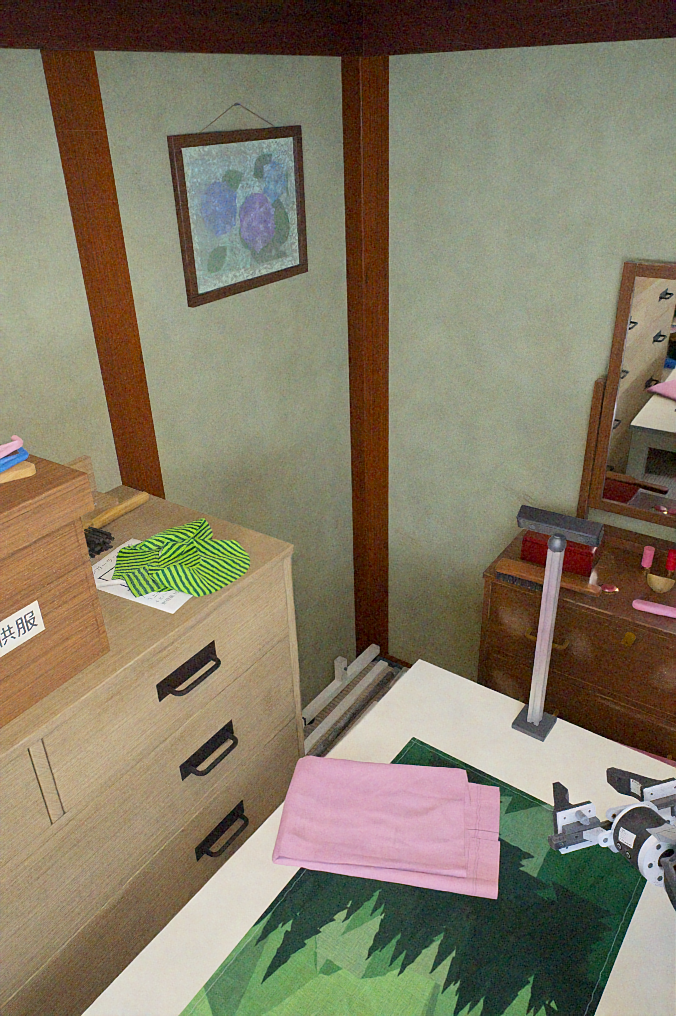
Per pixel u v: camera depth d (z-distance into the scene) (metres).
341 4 1.700
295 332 1.900
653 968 0.959
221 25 1.438
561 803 0.823
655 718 1.715
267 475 1.956
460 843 1.116
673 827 0.731
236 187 1.598
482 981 0.951
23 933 1.028
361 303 2.108
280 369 1.888
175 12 1.347
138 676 1.087
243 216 1.637
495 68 1.671
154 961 0.986
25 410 1.327
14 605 0.922
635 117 1.556
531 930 1.006
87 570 1.006
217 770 1.316
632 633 1.656
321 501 2.203
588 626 1.716
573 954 0.977
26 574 0.925
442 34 1.684
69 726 1.001
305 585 2.248
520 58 1.634
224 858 1.410
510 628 1.848
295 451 2.031
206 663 1.210
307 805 1.176
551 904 1.037
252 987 0.953
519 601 1.798
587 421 1.888
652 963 0.965
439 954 0.982
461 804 1.170
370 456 2.335
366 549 2.503
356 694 2.478
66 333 1.356
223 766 1.328
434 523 2.303
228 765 1.341
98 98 1.288
